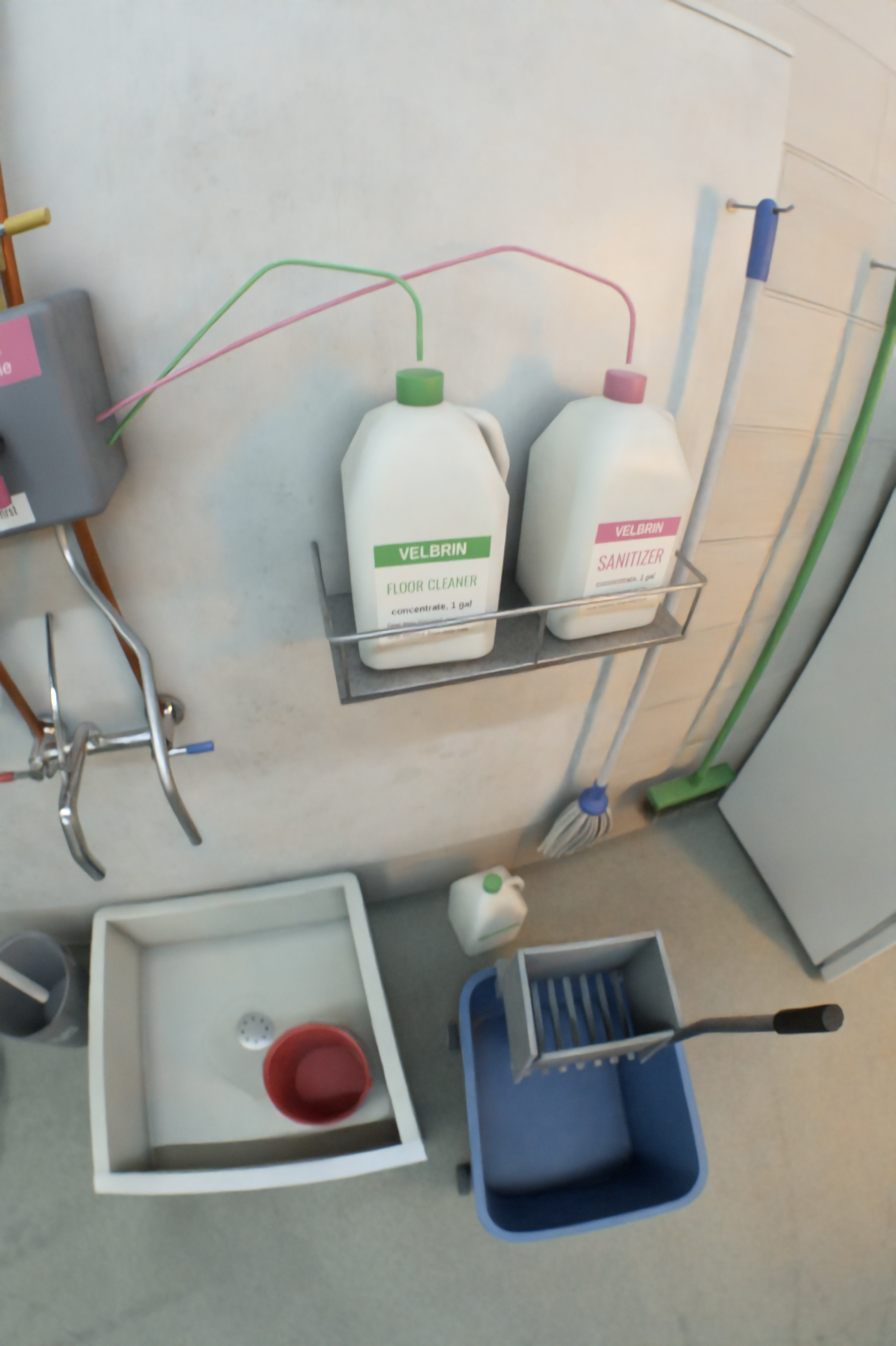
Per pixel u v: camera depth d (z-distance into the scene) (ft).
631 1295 1.939
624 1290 1.978
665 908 4.365
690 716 3.820
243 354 1.522
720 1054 3.309
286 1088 2.933
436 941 4.196
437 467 1.467
